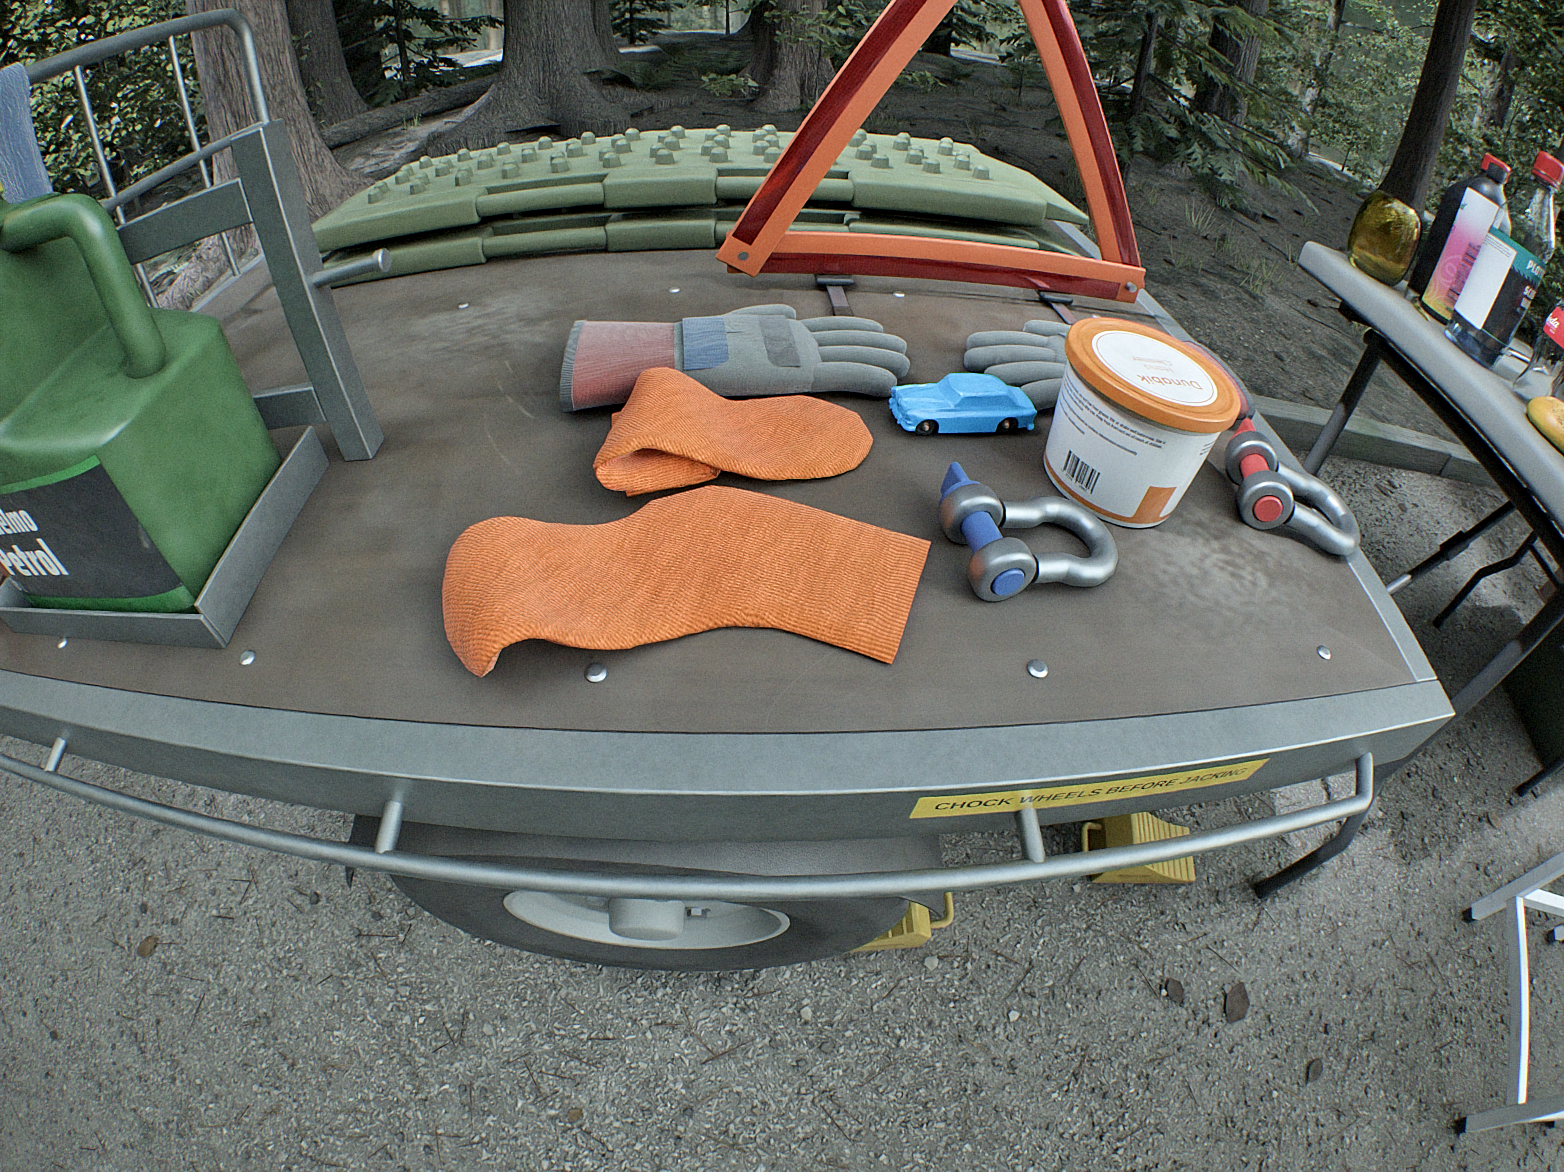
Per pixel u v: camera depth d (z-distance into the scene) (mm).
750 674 304
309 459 381
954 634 321
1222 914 754
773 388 436
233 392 307
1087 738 281
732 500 368
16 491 207
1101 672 306
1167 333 584
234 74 1728
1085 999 701
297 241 288
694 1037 684
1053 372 457
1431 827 792
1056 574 327
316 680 290
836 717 290
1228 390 330
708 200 610
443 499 381
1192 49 2093
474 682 296
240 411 316
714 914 613
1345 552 357
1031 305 591
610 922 548
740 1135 603
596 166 634
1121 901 788
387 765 262
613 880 265
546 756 271
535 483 390
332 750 265
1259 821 277
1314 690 296
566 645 286
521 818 289
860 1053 673
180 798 814
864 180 597
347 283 636
